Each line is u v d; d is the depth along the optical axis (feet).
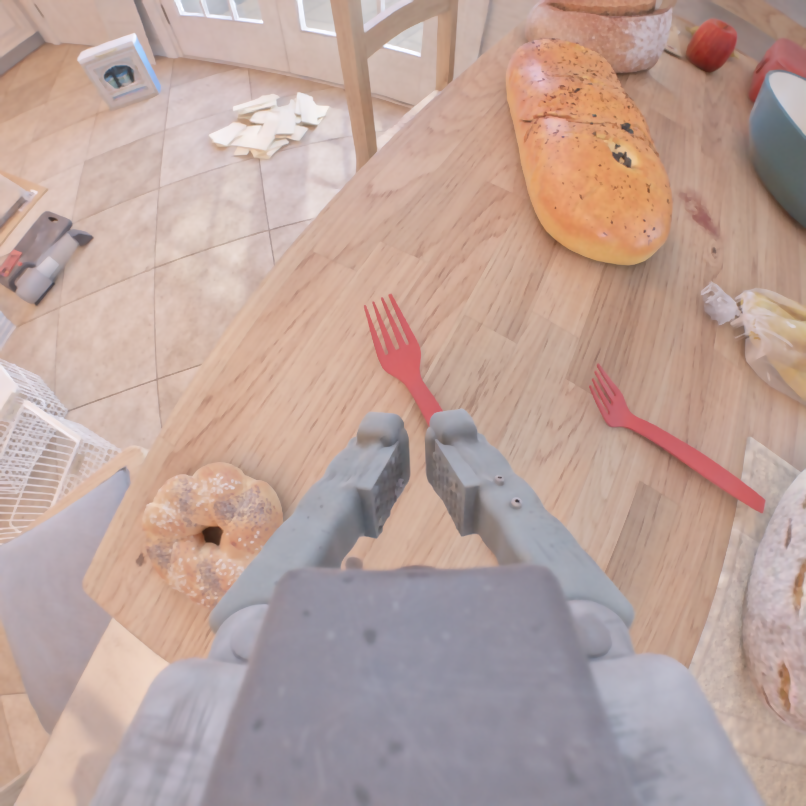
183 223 3.741
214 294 3.515
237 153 4.012
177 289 3.519
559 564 0.245
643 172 0.703
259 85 4.489
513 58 0.926
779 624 0.507
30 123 4.344
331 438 0.719
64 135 4.221
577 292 0.830
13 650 1.117
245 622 0.203
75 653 1.119
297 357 0.756
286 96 4.415
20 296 3.154
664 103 1.126
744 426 0.771
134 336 3.371
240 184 3.907
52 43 5.164
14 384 2.382
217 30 4.075
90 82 4.630
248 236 3.713
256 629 0.197
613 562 0.681
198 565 0.566
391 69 3.910
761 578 0.589
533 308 0.810
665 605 0.659
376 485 0.356
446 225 0.857
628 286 0.847
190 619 0.616
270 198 3.854
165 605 0.619
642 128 0.769
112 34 4.330
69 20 4.470
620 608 0.202
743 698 0.589
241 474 0.645
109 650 0.721
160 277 3.551
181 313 3.451
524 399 0.756
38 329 3.348
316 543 0.284
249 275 3.582
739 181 1.032
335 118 4.274
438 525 0.689
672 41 1.307
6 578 1.186
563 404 0.758
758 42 1.819
